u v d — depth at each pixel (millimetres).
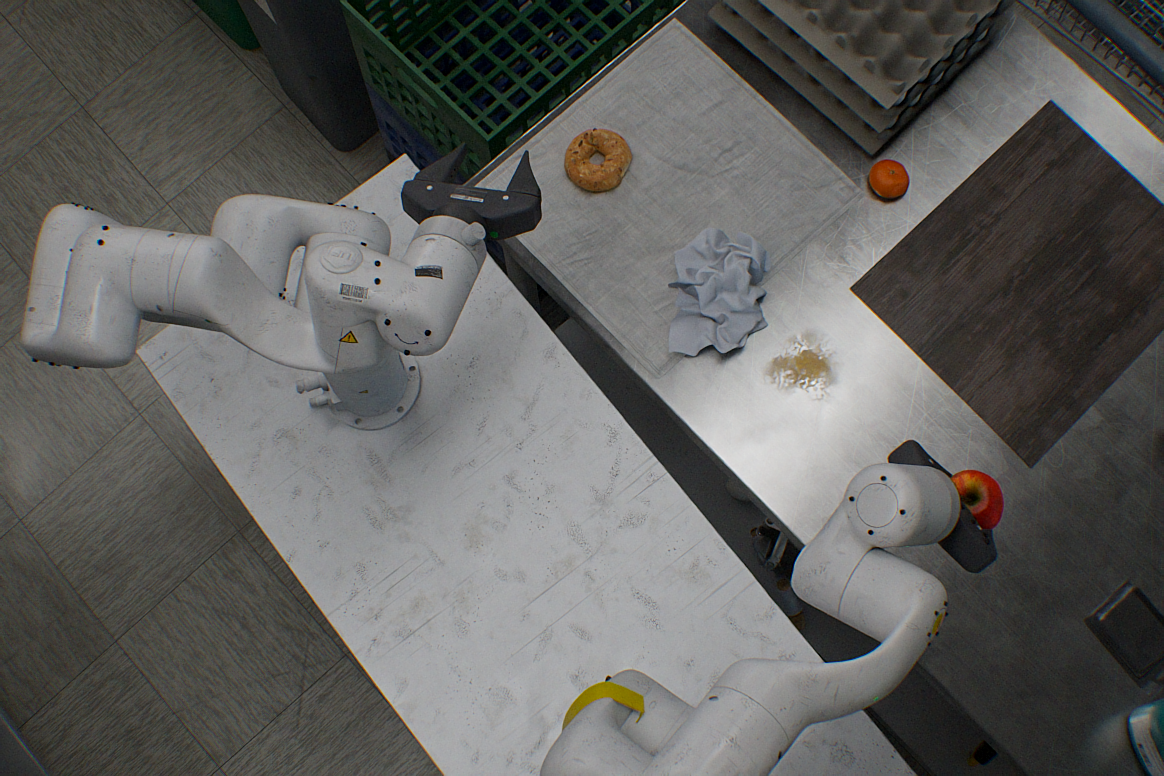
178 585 2795
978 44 2054
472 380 1984
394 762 2697
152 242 1519
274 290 1699
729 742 1257
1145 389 1941
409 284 1477
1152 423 1928
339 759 2700
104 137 3063
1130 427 1927
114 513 2837
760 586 1900
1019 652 1849
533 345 1996
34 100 3093
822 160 2040
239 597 2787
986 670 1843
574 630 1889
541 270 2004
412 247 1526
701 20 2106
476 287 2020
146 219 3008
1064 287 1982
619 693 1541
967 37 1990
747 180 2034
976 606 1866
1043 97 2064
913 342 1964
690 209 2022
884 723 2472
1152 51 2094
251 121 3064
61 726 2723
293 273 2032
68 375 2917
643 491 1938
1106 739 1814
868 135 2022
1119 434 1925
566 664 1877
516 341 1998
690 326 1974
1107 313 1970
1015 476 1912
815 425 1937
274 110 3070
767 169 2038
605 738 1474
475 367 1989
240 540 2818
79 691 2741
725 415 1943
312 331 1575
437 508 1937
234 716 2725
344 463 1956
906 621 1319
